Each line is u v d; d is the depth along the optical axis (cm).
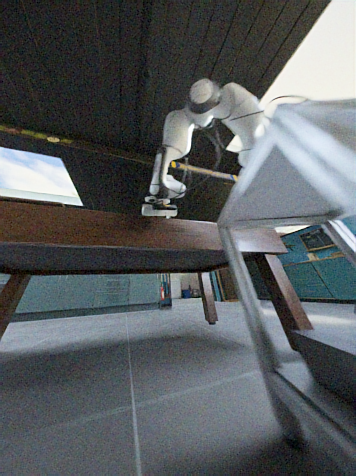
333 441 19.0
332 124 17.5
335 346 24.9
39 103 132.4
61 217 55.9
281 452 27.7
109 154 165.9
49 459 28.5
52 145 152.6
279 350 70.8
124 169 207.4
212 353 71.3
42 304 202.7
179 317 169.9
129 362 66.6
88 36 99.2
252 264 359.7
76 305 212.9
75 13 90.9
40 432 34.3
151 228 65.2
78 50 104.7
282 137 21.9
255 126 52.2
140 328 127.7
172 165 189.7
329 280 221.3
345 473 24.2
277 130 22.8
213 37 102.1
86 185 234.2
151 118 148.0
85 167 201.0
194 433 32.2
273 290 75.8
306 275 249.9
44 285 215.3
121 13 91.6
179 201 289.0
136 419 36.5
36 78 117.0
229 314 172.4
